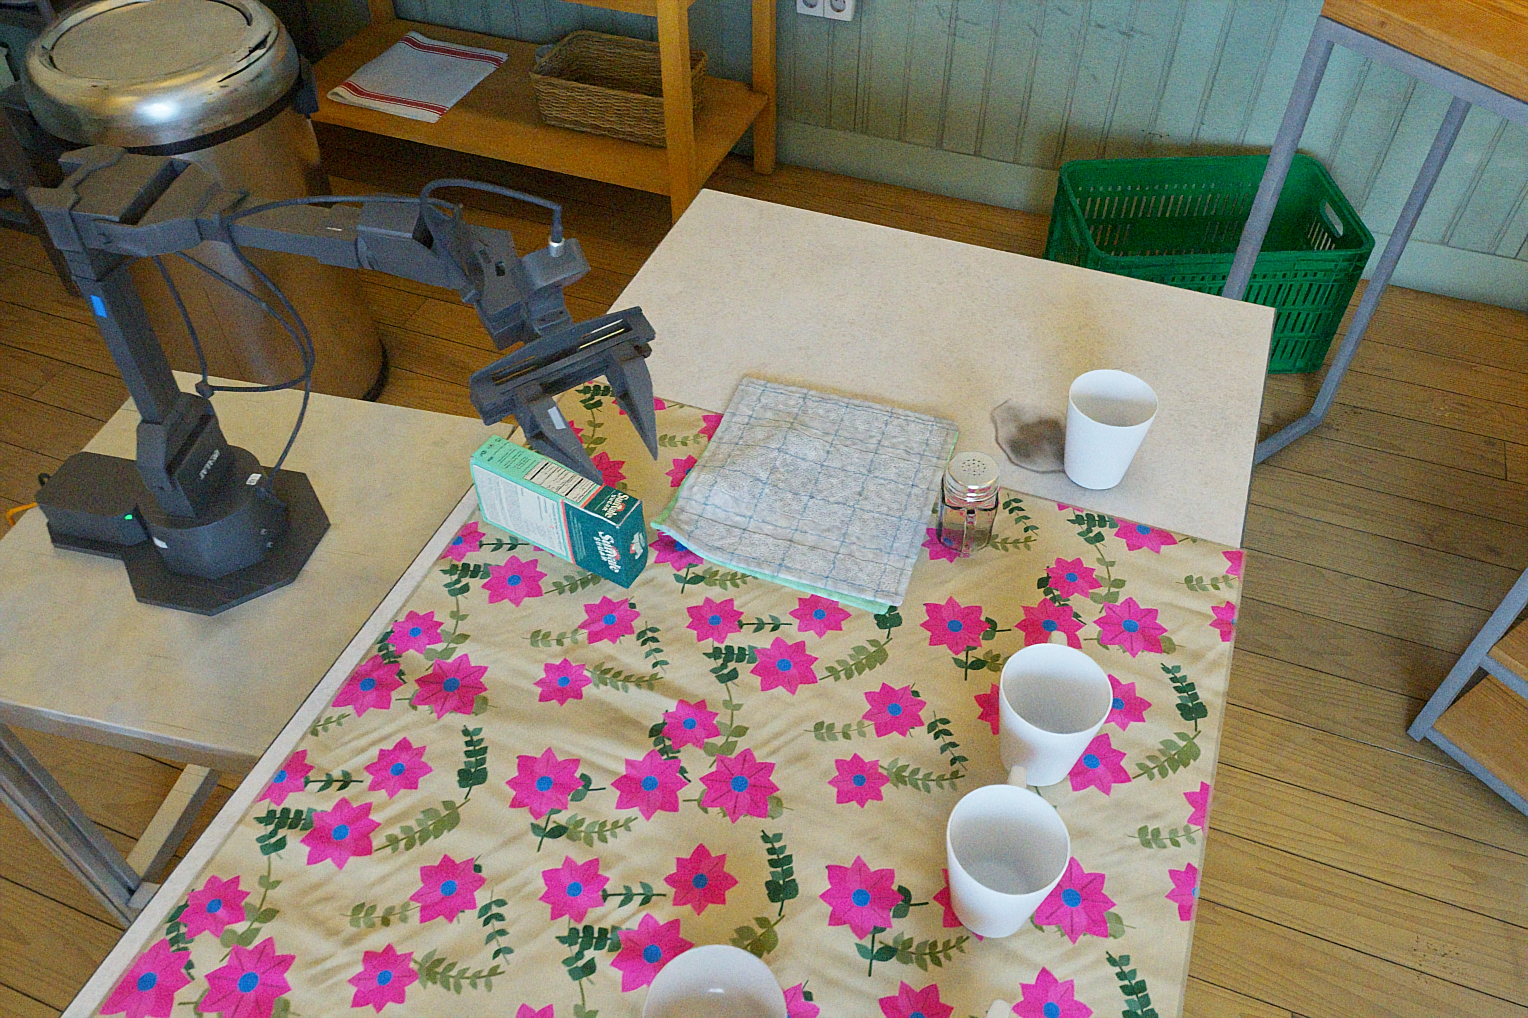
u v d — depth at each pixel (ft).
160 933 2.885
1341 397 7.859
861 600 3.574
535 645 3.479
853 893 2.950
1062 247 8.105
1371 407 7.790
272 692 3.728
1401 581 6.770
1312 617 6.594
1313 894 5.482
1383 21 4.596
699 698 3.350
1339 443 7.556
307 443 4.509
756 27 8.888
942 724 3.288
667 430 4.114
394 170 9.849
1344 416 7.731
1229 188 8.209
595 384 4.283
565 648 3.471
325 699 3.355
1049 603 3.581
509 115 9.033
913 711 3.317
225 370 7.084
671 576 3.659
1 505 7.218
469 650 3.467
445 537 3.777
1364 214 8.448
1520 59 4.284
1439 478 7.338
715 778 3.174
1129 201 8.246
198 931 2.888
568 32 9.817
